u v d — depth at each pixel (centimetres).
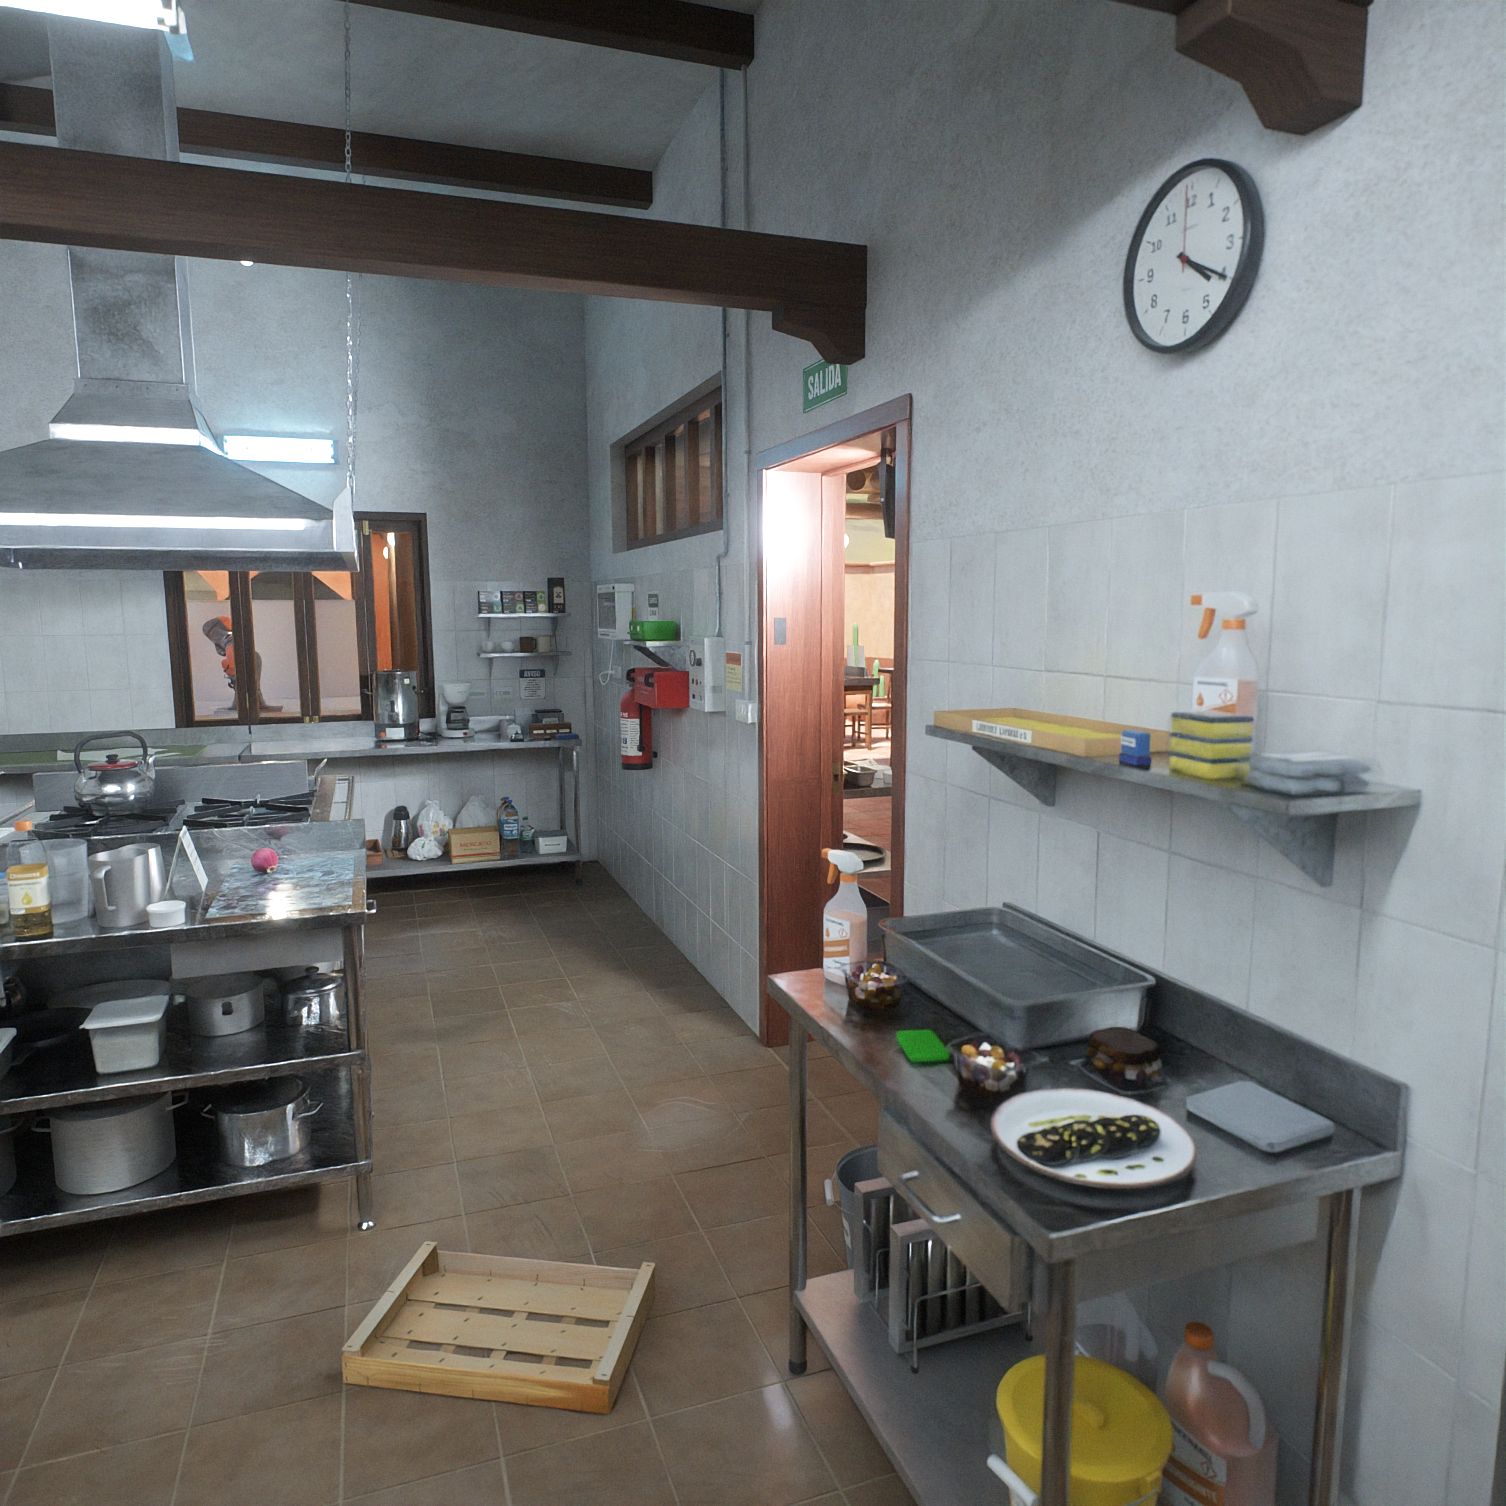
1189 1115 161.1
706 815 464.2
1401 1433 153.6
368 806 650.3
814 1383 229.3
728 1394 226.2
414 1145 331.8
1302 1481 171.3
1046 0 214.2
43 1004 314.3
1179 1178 143.5
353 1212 295.1
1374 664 151.5
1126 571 199.8
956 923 234.0
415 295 623.3
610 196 490.2
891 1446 186.7
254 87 413.6
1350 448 153.7
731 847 433.5
